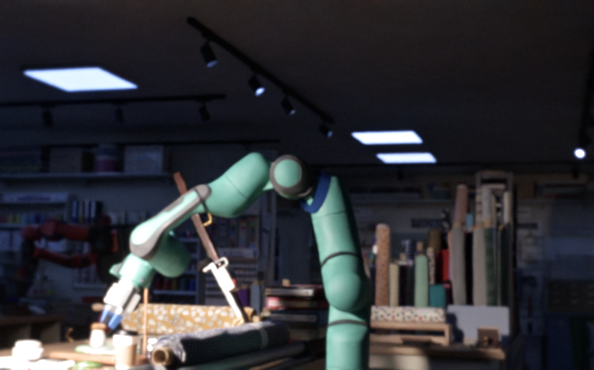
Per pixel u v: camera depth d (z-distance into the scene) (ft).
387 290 17.884
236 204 7.396
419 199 36.727
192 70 19.149
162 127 26.747
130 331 7.471
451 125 25.196
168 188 26.027
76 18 15.415
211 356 6.726
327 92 21.095
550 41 16.157
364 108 22.978
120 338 7.447
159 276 25.631
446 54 17.269
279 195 38.354
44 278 25.894
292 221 38.924
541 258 35.588
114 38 16.677
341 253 7.109
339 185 7.318
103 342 9.581
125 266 7.591
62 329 25.003
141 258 7.297
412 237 37.242
